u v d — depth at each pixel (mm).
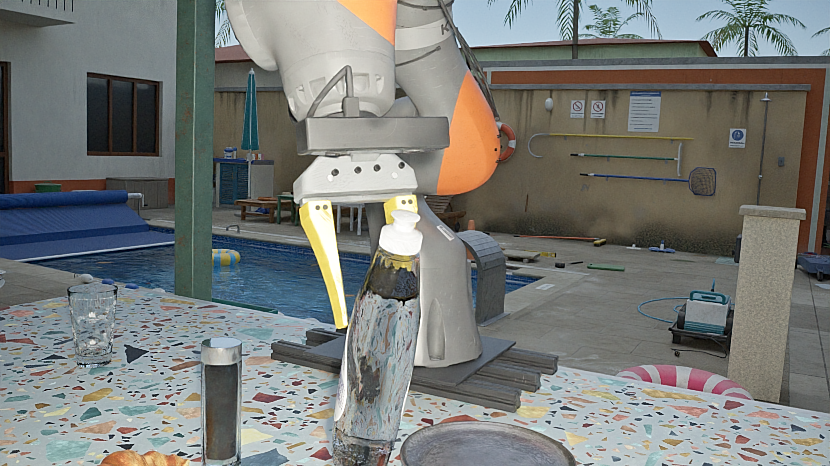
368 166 588
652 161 9406
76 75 11016
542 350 4233
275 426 934
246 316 1528
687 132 9151
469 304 1184
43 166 10673
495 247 5085
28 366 1120
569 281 6668
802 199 8665
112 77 11716
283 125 12517
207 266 1796
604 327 4885
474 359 1163
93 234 8981
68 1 10751
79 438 861
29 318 1417
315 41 568
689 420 1018
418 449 858
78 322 1112
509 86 10294
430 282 1126
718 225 9053
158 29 12354
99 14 11266
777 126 8609
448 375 1073
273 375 1143
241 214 10796
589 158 9831
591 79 9872
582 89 9782
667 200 9350
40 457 802
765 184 8733
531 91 10174
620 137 9534
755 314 3450
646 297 6037
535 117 10176
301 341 1352
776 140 8628
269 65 642
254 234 9122
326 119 521
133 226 9539
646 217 9506
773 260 3390
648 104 9365
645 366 3420
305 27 571
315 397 1051
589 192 9871
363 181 583
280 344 1220
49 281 5560
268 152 12742
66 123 10948
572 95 9877
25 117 10332
